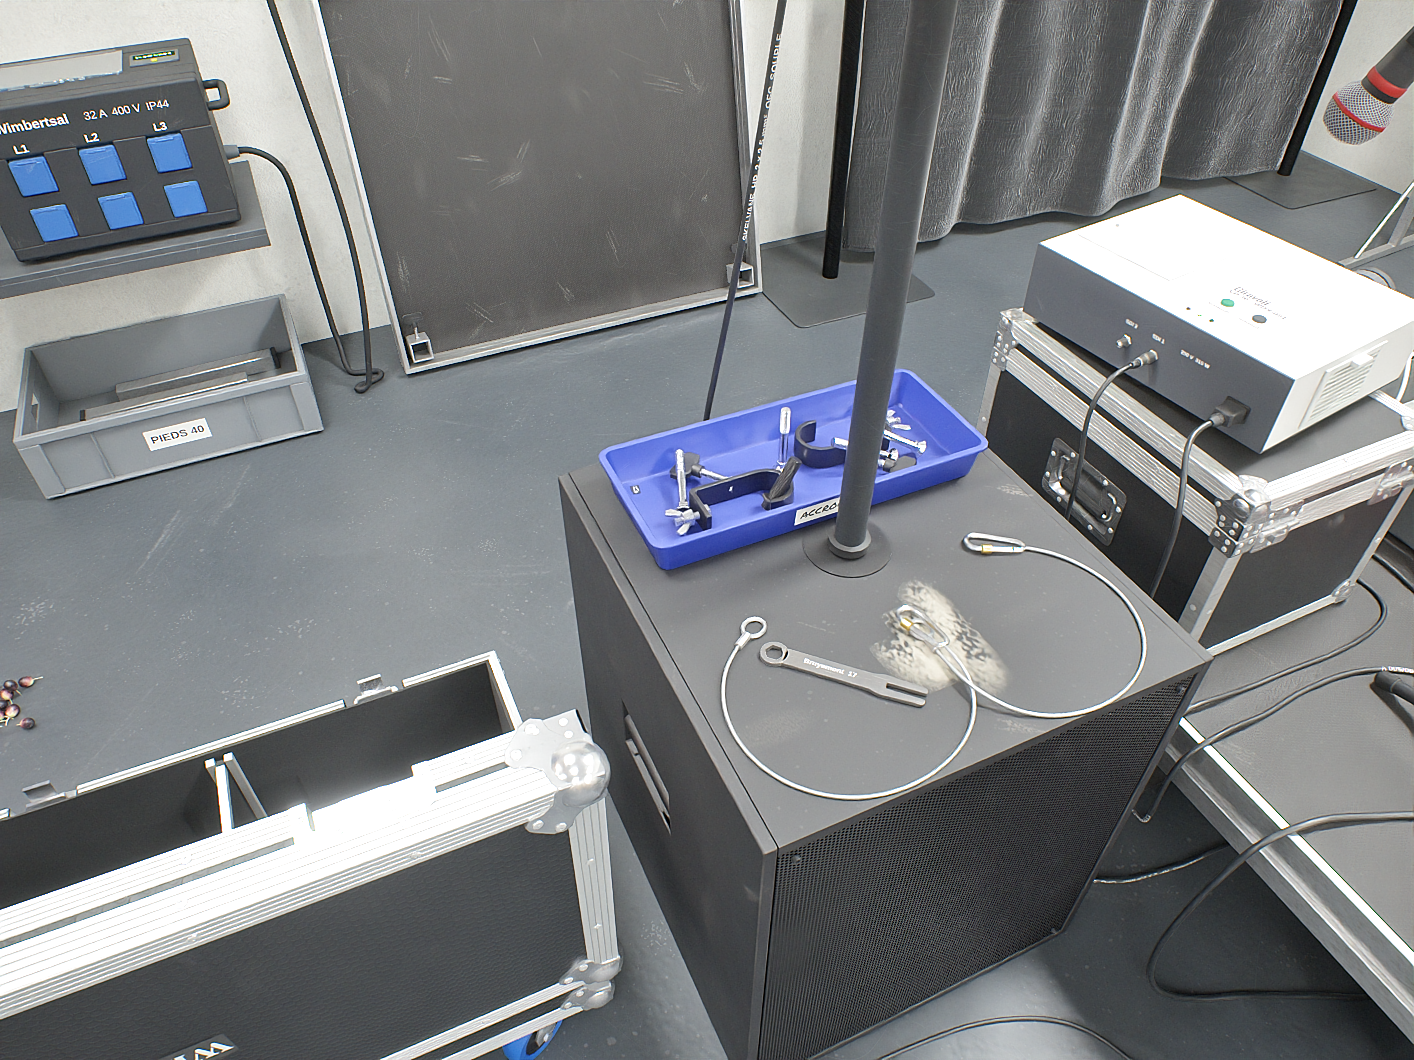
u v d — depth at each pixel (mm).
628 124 2472
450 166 2344
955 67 2593
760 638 1017
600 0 2314
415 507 2110
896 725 936
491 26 2244
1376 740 1182
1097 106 2861
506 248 2486
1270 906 1440
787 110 2777
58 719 1694
